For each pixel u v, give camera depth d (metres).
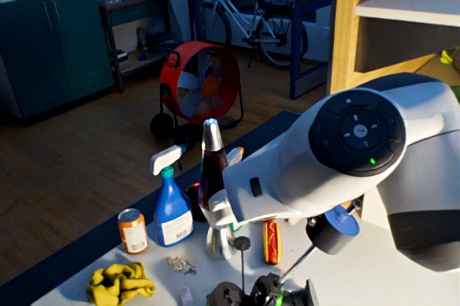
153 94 4.385
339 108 0.319
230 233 1.057
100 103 4.254
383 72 1.102
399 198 0.367
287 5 4.316
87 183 2.990
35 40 3.638
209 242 1.059
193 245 1.109
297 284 0.976
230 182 0.449
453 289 0.939
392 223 0.381
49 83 3.849
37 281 2.200
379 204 1.102
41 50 3.703
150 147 3.398
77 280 1.025
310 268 1.016
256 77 4.651
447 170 0.346
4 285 2.189
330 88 0.994
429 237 0.345
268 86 4.400
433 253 0.348
